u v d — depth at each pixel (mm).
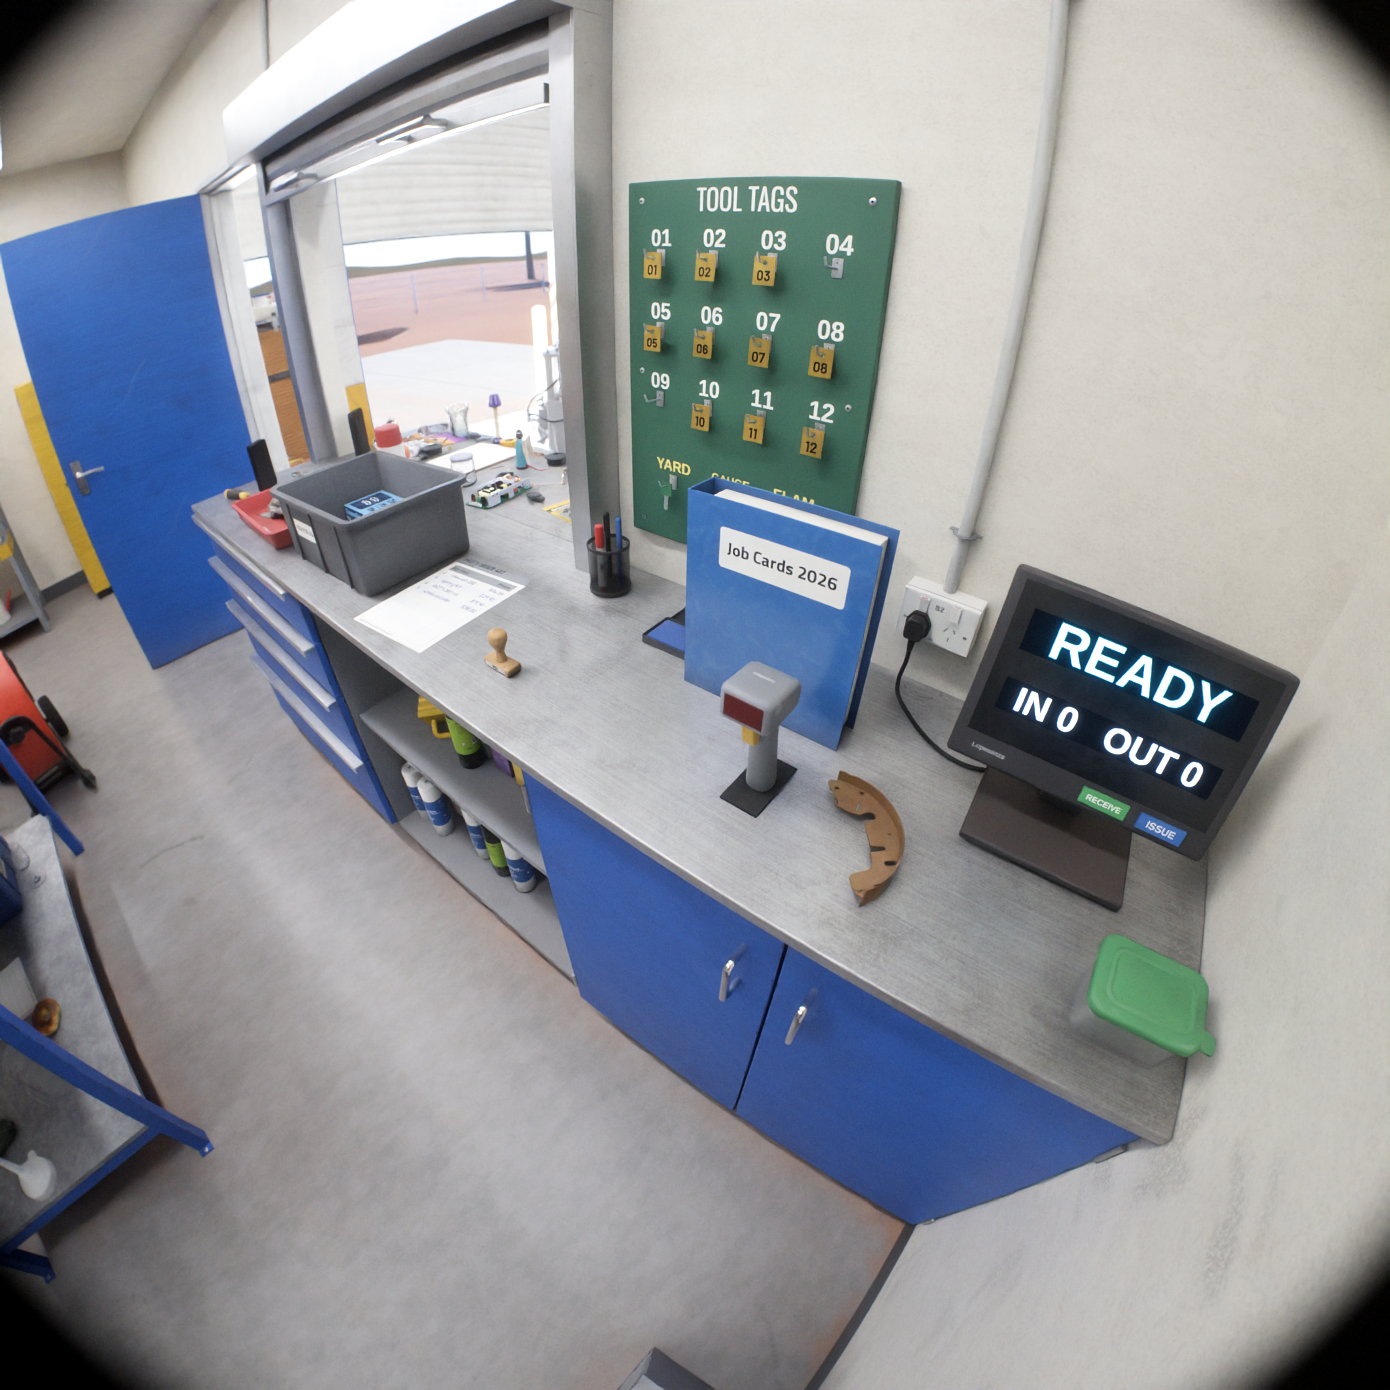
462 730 1295
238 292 2094
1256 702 517
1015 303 606
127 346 1813
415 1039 1339
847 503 885
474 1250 968
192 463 2248
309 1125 1126
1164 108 407
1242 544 586
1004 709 674
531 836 1232
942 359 713
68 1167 745
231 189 1839
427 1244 963
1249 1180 284
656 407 1005
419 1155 1117
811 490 911
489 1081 1277
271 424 2496
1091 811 640
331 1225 956
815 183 665
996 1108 589
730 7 588
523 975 1507
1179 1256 296
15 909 1178
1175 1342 227
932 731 880
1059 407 655
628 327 974
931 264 657
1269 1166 273
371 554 1104
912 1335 609
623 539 1152
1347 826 394
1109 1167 493
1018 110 498
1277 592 579
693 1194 1100
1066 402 647
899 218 648
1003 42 459
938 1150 725
